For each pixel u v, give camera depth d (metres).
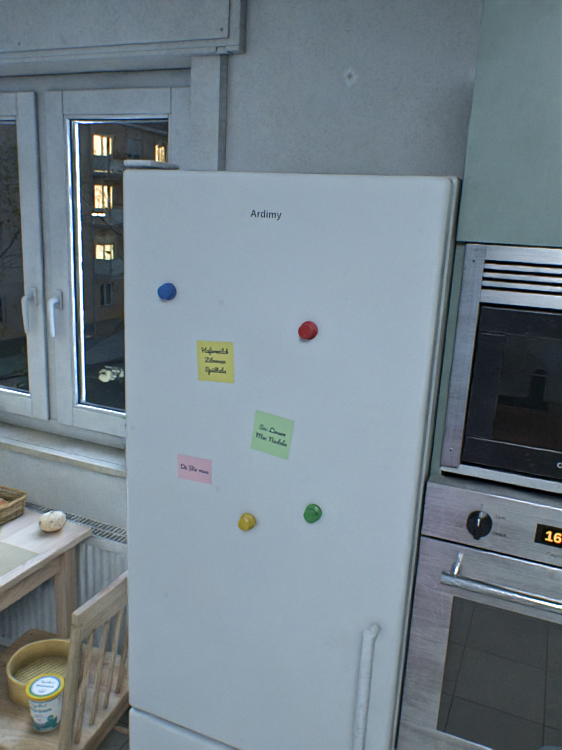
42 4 1.895
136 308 1.224
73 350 2.319
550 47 0.944
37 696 1.635
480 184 1.021
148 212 1.169
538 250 1.010
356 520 1.130
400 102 1.595
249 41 1.716
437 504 1.136
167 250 1.170
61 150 2.154
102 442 2.372
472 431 1.106
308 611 1.210
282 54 1.688
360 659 1.186
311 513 1.138
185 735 1.408
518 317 1.038
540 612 1.102
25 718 1.707
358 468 1.107
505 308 1.044
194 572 1.301
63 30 1.885
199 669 1.350
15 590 1.900
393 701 1.185
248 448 1.188
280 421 1.149
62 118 2.127
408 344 1.027
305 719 1.265
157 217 1.164
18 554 1.940
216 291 1.147
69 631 2.140
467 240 1.046
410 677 1.230
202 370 1.193
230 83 1.762
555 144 0.967
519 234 1.013
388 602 1.138
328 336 1.079
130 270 1.211
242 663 1.300
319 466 1.137
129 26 1.797
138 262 1.200
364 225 1.016
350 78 1.631
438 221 0.970
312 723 1.260
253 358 1.145
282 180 1.055
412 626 1.206
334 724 1.240
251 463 1.192
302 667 1.242
